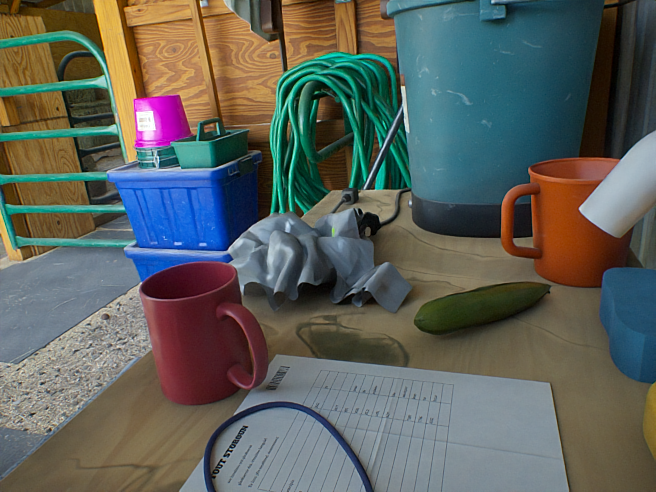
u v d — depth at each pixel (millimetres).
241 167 2214
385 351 463
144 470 349
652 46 784
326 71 1851
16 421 1823
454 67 648
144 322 2478
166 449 367
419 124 715
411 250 702
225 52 2506
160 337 397
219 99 2603
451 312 454
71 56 3980
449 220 733
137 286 2931
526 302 497
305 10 2319
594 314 493
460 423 363
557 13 598
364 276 552
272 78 2477
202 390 407
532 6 596
